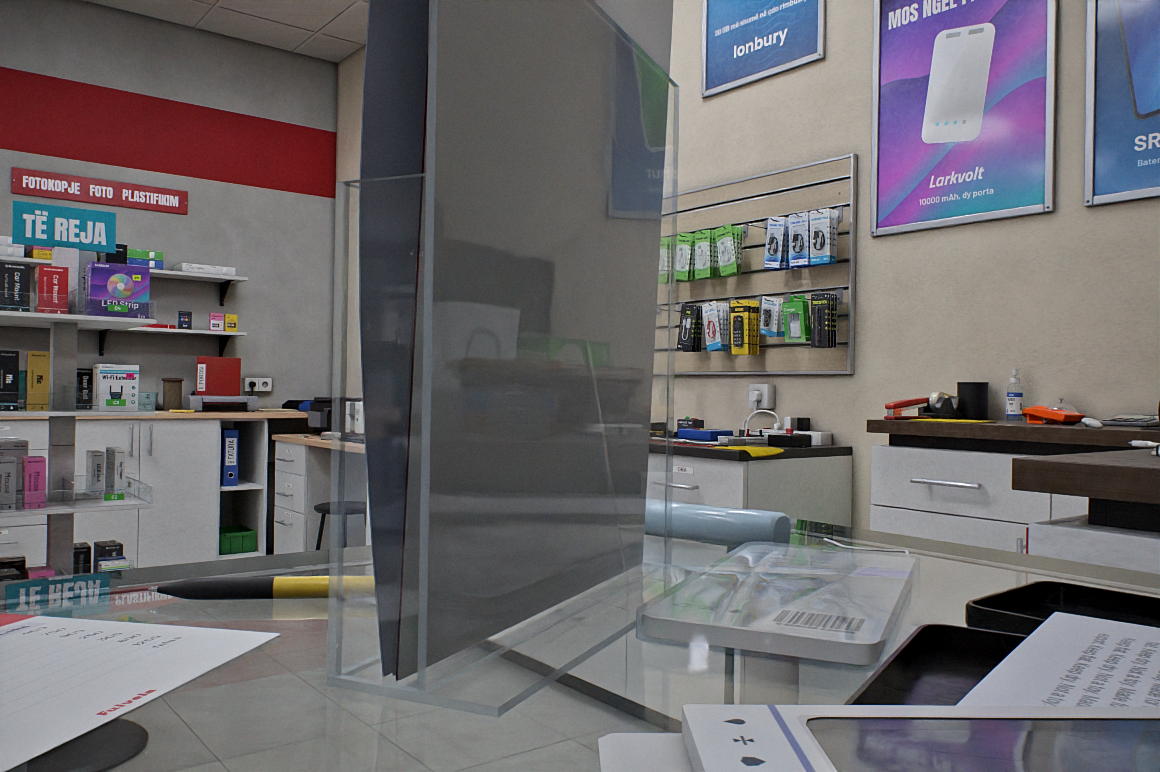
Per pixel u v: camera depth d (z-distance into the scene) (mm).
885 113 2747
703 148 3357
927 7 2642
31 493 2417
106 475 2803
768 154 3113
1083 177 2301
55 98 5025
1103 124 2259
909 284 2682
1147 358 2179
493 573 326
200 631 334
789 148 3041
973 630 314
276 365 5795
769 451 2565
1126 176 2216
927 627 319
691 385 3389
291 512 4911
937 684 283
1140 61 2195
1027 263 2409
